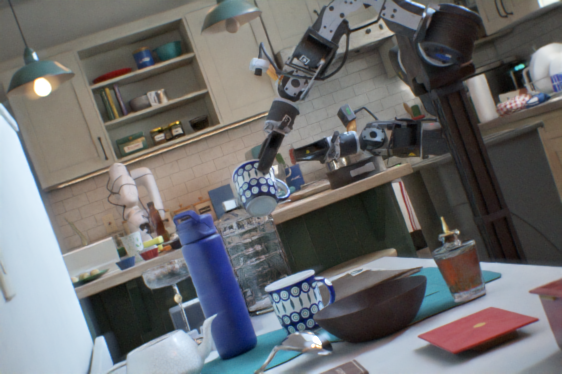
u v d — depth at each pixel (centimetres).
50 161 572.4
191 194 619.5
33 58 374.0
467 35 188.1
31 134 570.5
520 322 108.8
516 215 380.1
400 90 649.9
